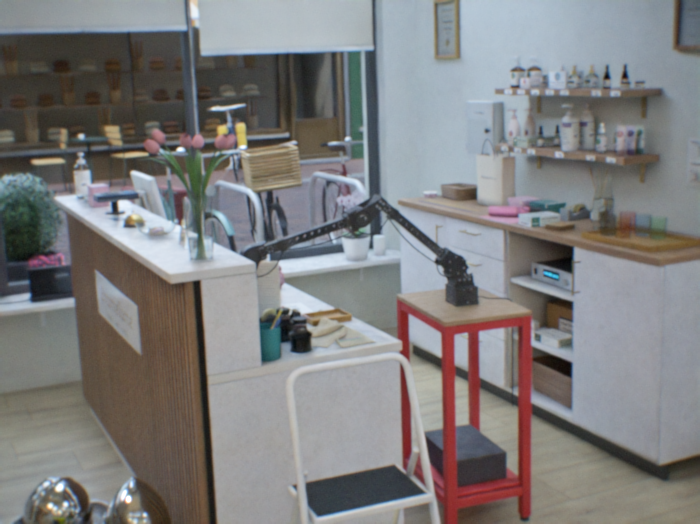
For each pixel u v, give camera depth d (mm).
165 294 2973
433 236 5003
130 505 2970
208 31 5207
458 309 3359
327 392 2998
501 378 4582
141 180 4268
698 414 3750
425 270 5122
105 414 4187
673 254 3593
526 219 4306
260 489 2950
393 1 5687
